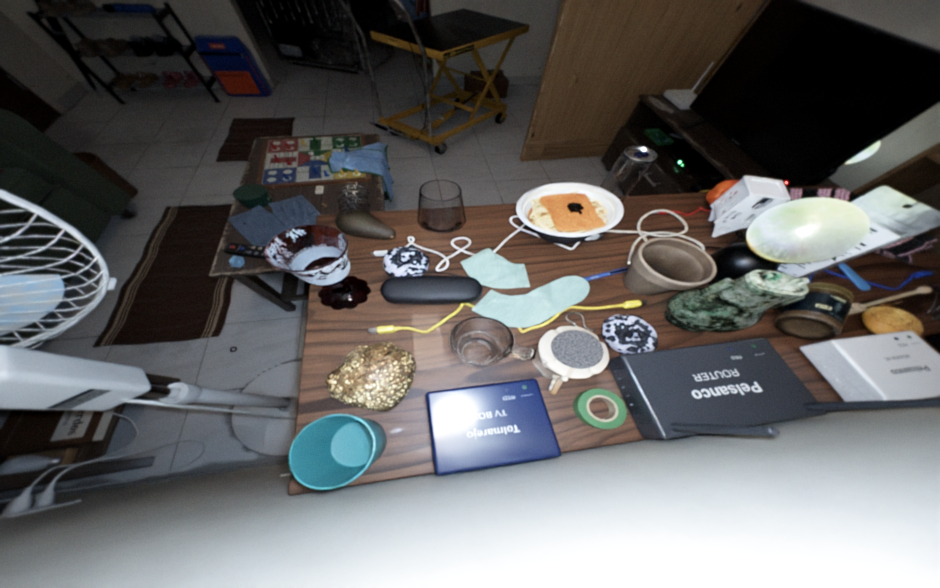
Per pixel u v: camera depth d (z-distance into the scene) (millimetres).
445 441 350
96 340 1166
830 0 1137
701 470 241
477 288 494
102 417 883
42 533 357
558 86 1530
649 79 1579
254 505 349
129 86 2085
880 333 504
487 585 122
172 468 952
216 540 234
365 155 1226
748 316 421
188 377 1112
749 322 432
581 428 412
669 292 548
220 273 903
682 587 105
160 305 1267
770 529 135
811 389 456
